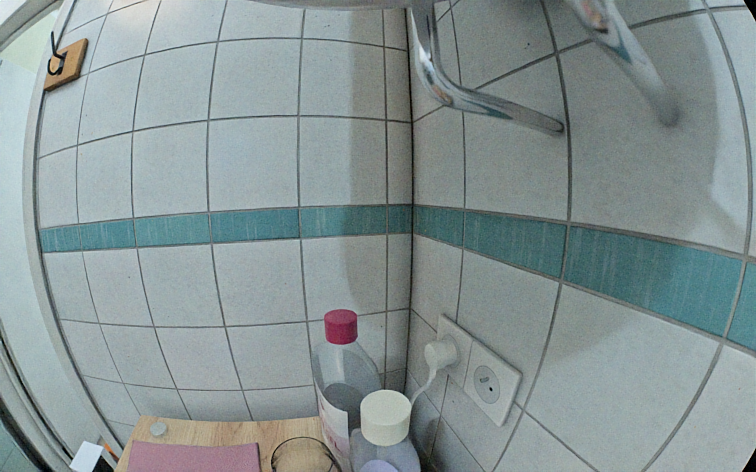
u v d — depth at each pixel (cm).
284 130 37.6
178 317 36.6
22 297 40.5
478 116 26.6
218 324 38.9
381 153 42.6
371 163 42.4
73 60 19.8
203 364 38.9
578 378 14.8
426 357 33.0
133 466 19.2
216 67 32.4
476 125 27.2
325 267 42.9
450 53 29.3
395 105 41.9
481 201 28.0
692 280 6.7
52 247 25.9
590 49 11.5
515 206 22.9
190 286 36.7
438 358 30.8
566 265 17.3
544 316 19.4
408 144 43.6
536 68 17.3
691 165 6.4
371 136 41.6
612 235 13.1
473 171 28.9
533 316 20.7
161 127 31.6
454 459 31.1
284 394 44.2
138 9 24.0
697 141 5.6
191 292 36.9
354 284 44.8
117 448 31.9
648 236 10.2
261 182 37.9
